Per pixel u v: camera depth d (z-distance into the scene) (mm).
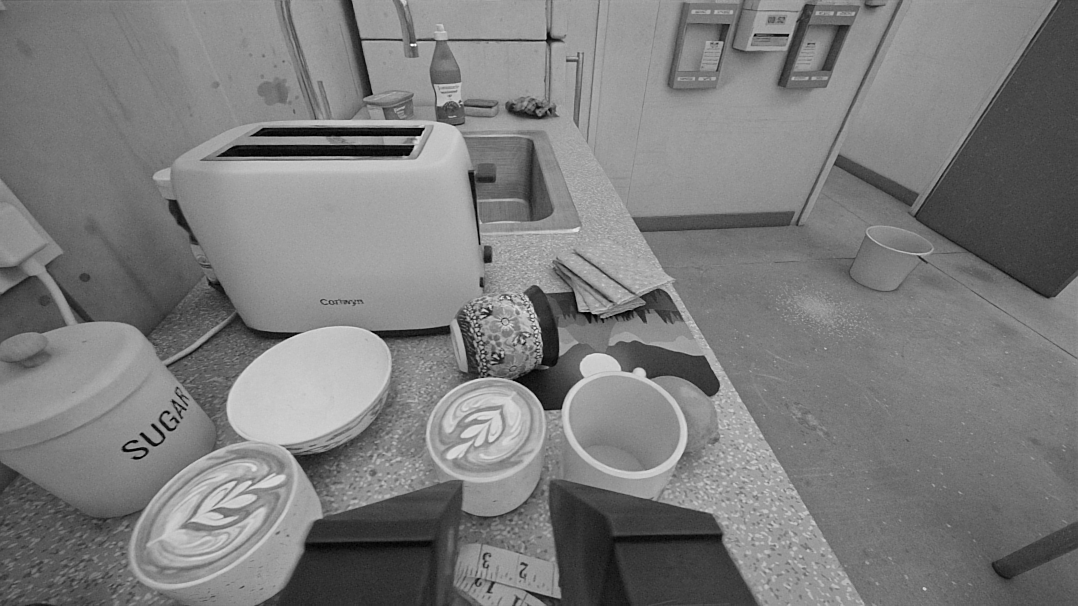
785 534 294
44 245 319
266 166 335
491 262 512
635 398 296
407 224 359
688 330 460
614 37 1816
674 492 317
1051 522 1171
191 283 513
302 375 367
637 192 2313
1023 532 1148
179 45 515
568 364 416
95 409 249
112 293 408
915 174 2787
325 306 407
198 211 344
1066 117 1915
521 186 1087
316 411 356
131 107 442
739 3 1786
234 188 331
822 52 1951
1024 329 1828
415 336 448
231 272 381
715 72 1891
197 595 215
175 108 503
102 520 294
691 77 1893
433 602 85
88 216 389
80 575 267
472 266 425
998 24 2288
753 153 2240
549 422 364
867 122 3124
